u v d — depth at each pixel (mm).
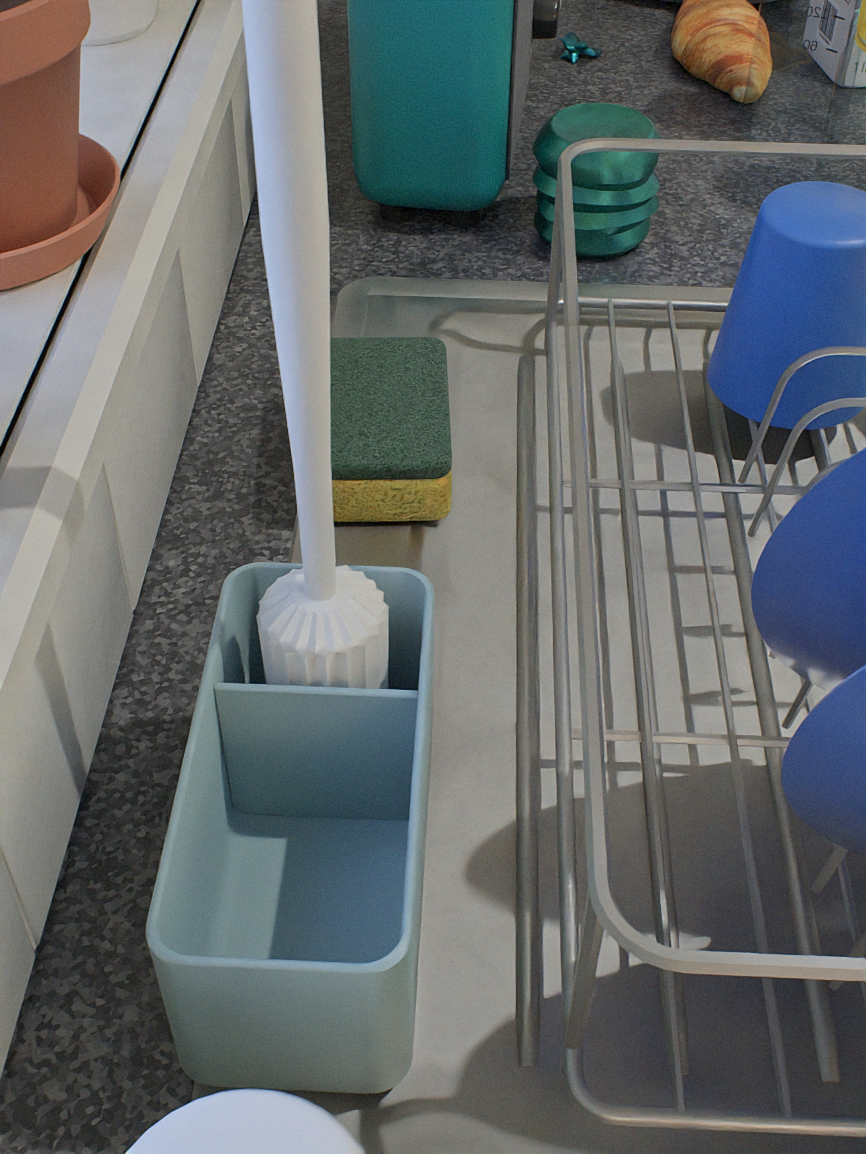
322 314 344
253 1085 389
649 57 927
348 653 413
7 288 446
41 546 364
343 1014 357
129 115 541
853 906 427
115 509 500
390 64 684
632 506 591
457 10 661
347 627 413
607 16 977
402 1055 382
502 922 445
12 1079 401
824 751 348
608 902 329
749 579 558
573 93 885
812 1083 406
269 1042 370
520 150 827
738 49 870
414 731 426
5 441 398
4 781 389
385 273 724
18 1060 405
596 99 879
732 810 478
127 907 443
